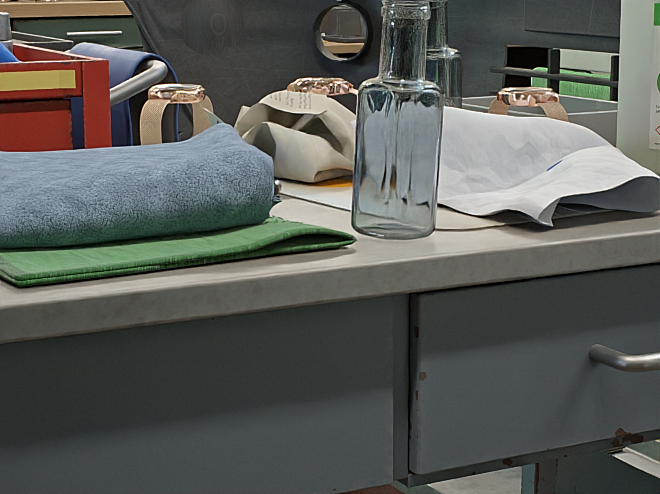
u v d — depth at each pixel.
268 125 1.024
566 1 2.219
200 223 0.806
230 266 0.767
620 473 1.612
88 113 2.113
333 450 0.802
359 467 0.812
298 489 0.796
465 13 2.448
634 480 1.596
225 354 0.762
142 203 0.788
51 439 0.726
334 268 0.768
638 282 0.877
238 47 2.629
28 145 2.106
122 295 0.716
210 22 2.602
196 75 2.621
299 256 0.792
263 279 0.750
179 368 0.751
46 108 2.109
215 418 0.766
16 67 2.058
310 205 0.952
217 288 0.739
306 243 0.803
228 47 2.625
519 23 2.336
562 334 0.857
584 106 1.281
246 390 0.771
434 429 0.826
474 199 0.921
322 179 1.029
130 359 0.738
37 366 0.716
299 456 0.793
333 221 0.895
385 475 0.821
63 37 3.948
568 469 1.689
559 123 1.006
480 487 2.014
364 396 0.806
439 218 0.895
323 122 1.073
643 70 1.051
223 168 0.807
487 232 0.858
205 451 0.766
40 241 0.773
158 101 1.089
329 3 2.609
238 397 0.770
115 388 0.737
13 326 0.693
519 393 0.850
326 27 4.564
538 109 1.324
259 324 0.768
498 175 0.982
